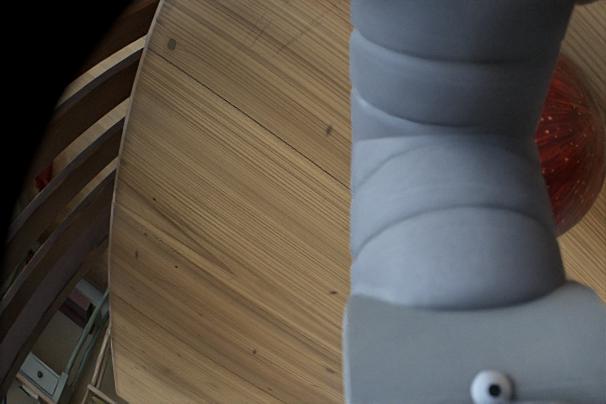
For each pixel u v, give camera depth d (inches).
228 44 4.93
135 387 21.09
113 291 11.97
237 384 16.14
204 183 7.55
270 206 8.00
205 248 9.35
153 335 14.20
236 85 5.63
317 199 7.74
